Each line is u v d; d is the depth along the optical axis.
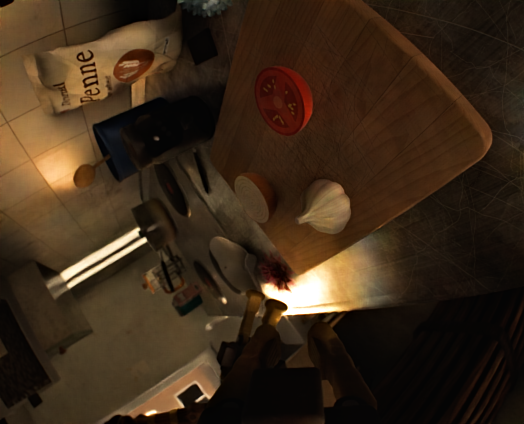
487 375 0.431
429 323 0.646
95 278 2.018
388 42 0.180
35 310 0.984
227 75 0.383
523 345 0.498
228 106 0.381
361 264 0.357
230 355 0.472
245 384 0.172
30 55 0.287
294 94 0.242
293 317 1.991
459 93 0.171
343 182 0.288
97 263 1.719
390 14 0.184
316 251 0.386
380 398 0.539
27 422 1.574
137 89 0.635
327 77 0.239
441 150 0.190
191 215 0.836
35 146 0.564
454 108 0.167
